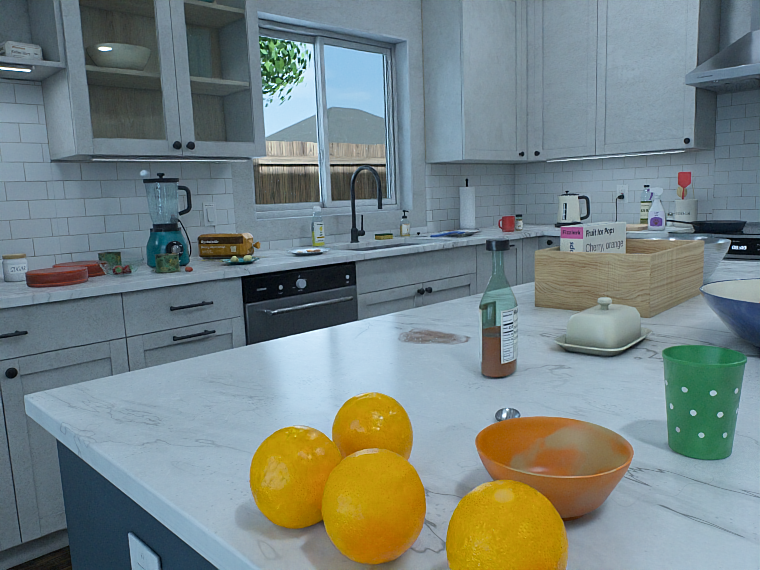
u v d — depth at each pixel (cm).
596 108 388.9
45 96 247.8
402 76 394.0
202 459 66.4
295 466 48.8
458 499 55.7
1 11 237.5
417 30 392.8
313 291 274.7
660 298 130.6
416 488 44.9
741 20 354.6
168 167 288.4
